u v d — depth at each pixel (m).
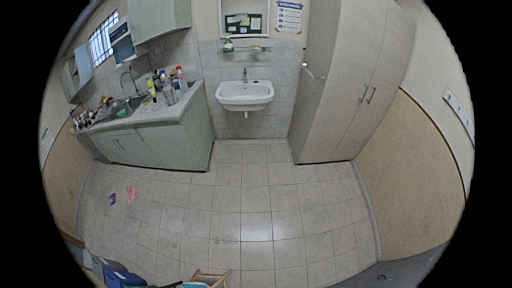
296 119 1.484
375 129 1.105
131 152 1.136
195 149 1.127
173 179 1.405
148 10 0.394
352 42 0.534
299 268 0.792
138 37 0.534
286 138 1.888
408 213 0.513
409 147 0.647
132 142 1.008
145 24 0.476
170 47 0.894
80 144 0.984
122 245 0.660
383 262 0.491
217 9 0.709
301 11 0.727
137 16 0.389
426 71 0.309
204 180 1.429
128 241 0.737
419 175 0.496
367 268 0.590
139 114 0.830
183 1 0.512
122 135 0.923
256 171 1.529
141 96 1.087
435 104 0.306
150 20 0.468
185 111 0.926
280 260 0.867
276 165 1.585
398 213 0.639
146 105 0.921
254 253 0.921
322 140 1.213
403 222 0.533
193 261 0.807
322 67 0.785
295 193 1.338
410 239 0.349
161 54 0.924
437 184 0.269
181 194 1.287
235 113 1.555
